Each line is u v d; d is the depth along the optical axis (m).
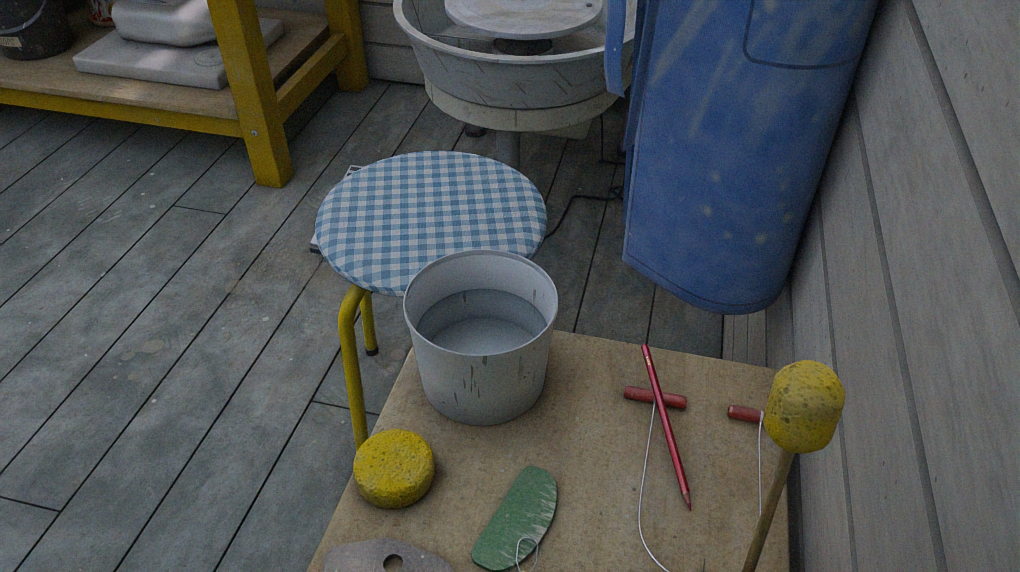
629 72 1.484
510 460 0.677
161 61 1.827
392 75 2.239
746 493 0.653
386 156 1.958
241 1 1.549
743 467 0.673
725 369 0.759
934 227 0.459
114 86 1.815
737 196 0.775
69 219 1.751
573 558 0.608
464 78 1.313
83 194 1.824
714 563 0.605
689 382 0.746
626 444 0.690
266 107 1.712
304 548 1.146
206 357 1.434
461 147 1.992
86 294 1.568
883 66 0.637
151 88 1.809
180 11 1.826
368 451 0.650
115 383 1.385
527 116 1.358
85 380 1.390
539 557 0.608
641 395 0.721
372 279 0.955
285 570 1.120
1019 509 0.312
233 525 1.174
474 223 1.033
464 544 0.616
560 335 0.793
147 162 1.930
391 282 0.950
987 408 0.354
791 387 0.356
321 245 1.008
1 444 1.284
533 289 0.725
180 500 1.206
